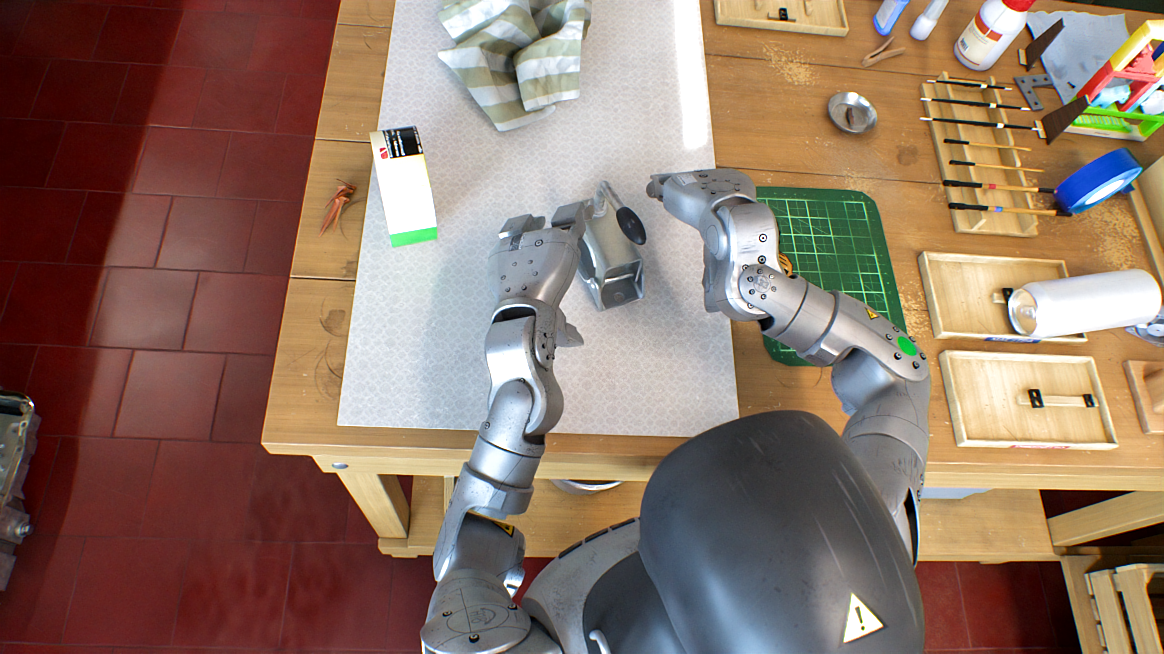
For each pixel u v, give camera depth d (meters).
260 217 1.834
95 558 1.478
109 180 1.829
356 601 1.503
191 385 1.644
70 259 1.732
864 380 0.667
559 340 0.757
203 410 1.625
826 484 0.327
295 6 2.124
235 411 1.632
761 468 0.332
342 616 1.488
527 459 0.656
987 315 0.919
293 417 0.775
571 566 0.511
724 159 0.977
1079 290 0.865
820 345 0.662
